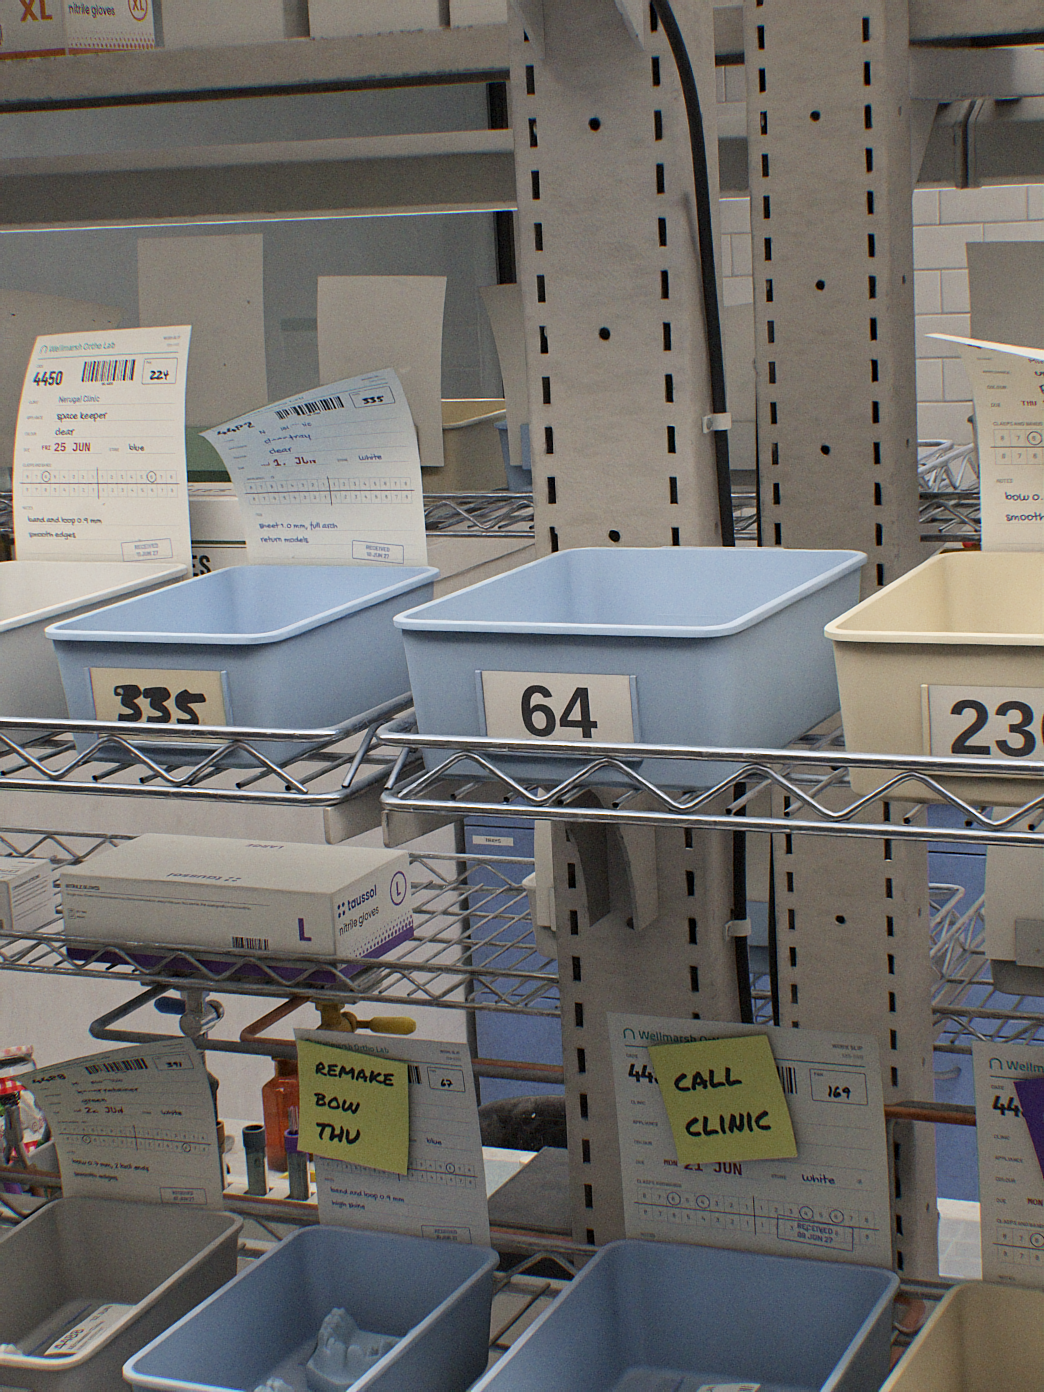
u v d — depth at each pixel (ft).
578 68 4.267
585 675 3.453
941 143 6.392
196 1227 4.601
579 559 4.088
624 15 4.152
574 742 3.426
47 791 3.775
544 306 4.374
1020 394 3.745
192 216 7.256
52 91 6.253
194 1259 4.396
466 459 6.459
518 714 3.510
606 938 4.566
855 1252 4.172
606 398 4.363
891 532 5.426
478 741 3.479
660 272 4.285
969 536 5.581
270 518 4.269
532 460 4.441
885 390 5.371
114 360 4.399
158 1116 4.597
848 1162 4.138
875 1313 3.996
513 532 6.005
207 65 6.076
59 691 4.025
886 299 5.333
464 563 14.806
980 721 3.254
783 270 5.406
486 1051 15.067
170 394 4.331
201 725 3.656
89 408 4.410
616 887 4.538
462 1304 4.237
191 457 6.644
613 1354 4.277
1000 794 3.273
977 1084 4.016
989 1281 4.086
